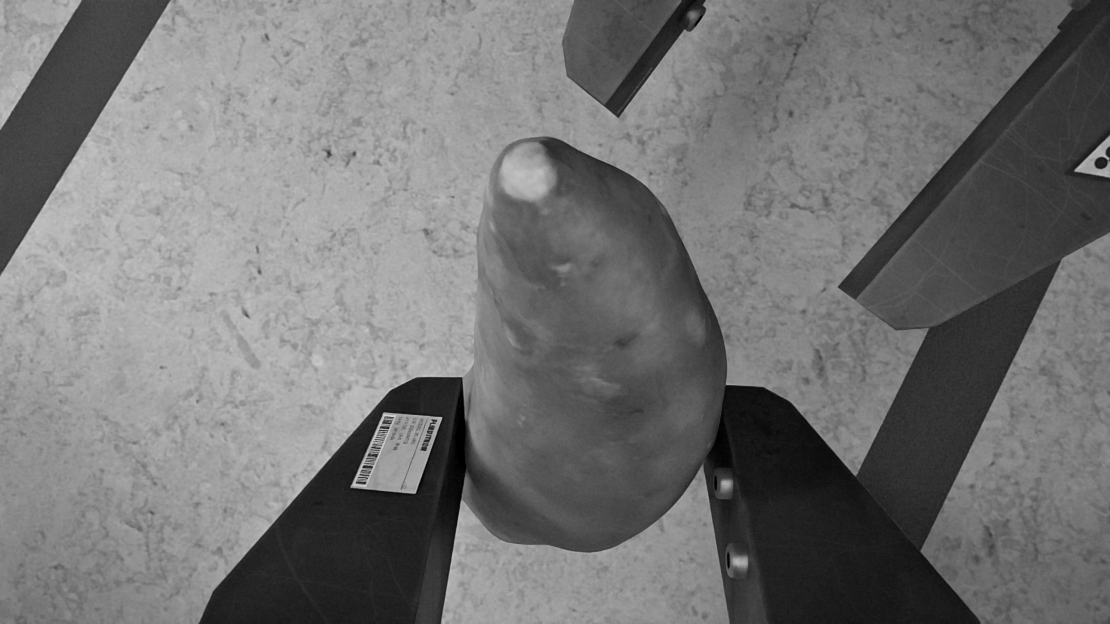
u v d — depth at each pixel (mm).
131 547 356
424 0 378
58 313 368
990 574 343
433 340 361
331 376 361
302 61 377
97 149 375
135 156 374
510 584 349
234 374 362
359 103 374
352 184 370
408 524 146
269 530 145
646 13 164
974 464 348
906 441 350
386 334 362
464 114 372
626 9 165
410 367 360
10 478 361
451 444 166
